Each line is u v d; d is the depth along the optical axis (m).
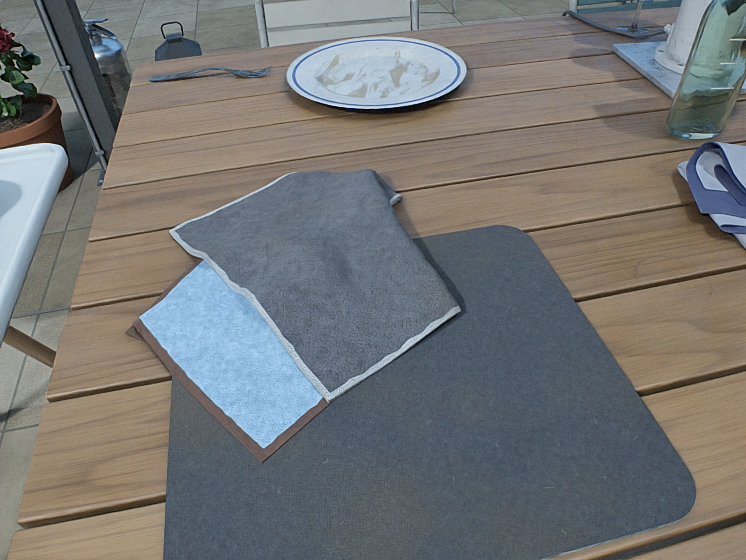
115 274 0.503
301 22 1.284
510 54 0.861
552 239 0.517
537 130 0.674
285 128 0.701
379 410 0.381
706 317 0.437
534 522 0.319
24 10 3.849
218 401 0.388
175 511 0.331
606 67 0.815
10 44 1.689
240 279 0.466
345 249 0.485
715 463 0.344
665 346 0.417
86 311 0.468
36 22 3.601
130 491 0.346
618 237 0.516
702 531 0.325
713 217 0.515
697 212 0.541
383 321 0.423
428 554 0.308
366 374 0.397
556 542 0.310
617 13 1.003
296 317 0.425
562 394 0.384
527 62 0.840
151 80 0.833
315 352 0.411
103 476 0.354
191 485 0.344
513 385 0.392
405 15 1.303
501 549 0.308
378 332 0.418
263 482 0.344
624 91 0.751
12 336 0.836
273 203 0.570
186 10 3.593
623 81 0.776
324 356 0.407
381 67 0.824
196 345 0.426
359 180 0.556
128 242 0.538
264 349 0.418
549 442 0.357
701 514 0.321
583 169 0.606
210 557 0.310
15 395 1.314
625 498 0.327
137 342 0.440
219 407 0.384
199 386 0.398
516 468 0.345
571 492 0.331
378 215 0.512
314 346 0.414
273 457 0.357
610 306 0.451
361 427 0.371
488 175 0.603
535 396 0.384
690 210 0.544
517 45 0.890
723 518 0.319
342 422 0.375
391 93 0.755
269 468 0.351
